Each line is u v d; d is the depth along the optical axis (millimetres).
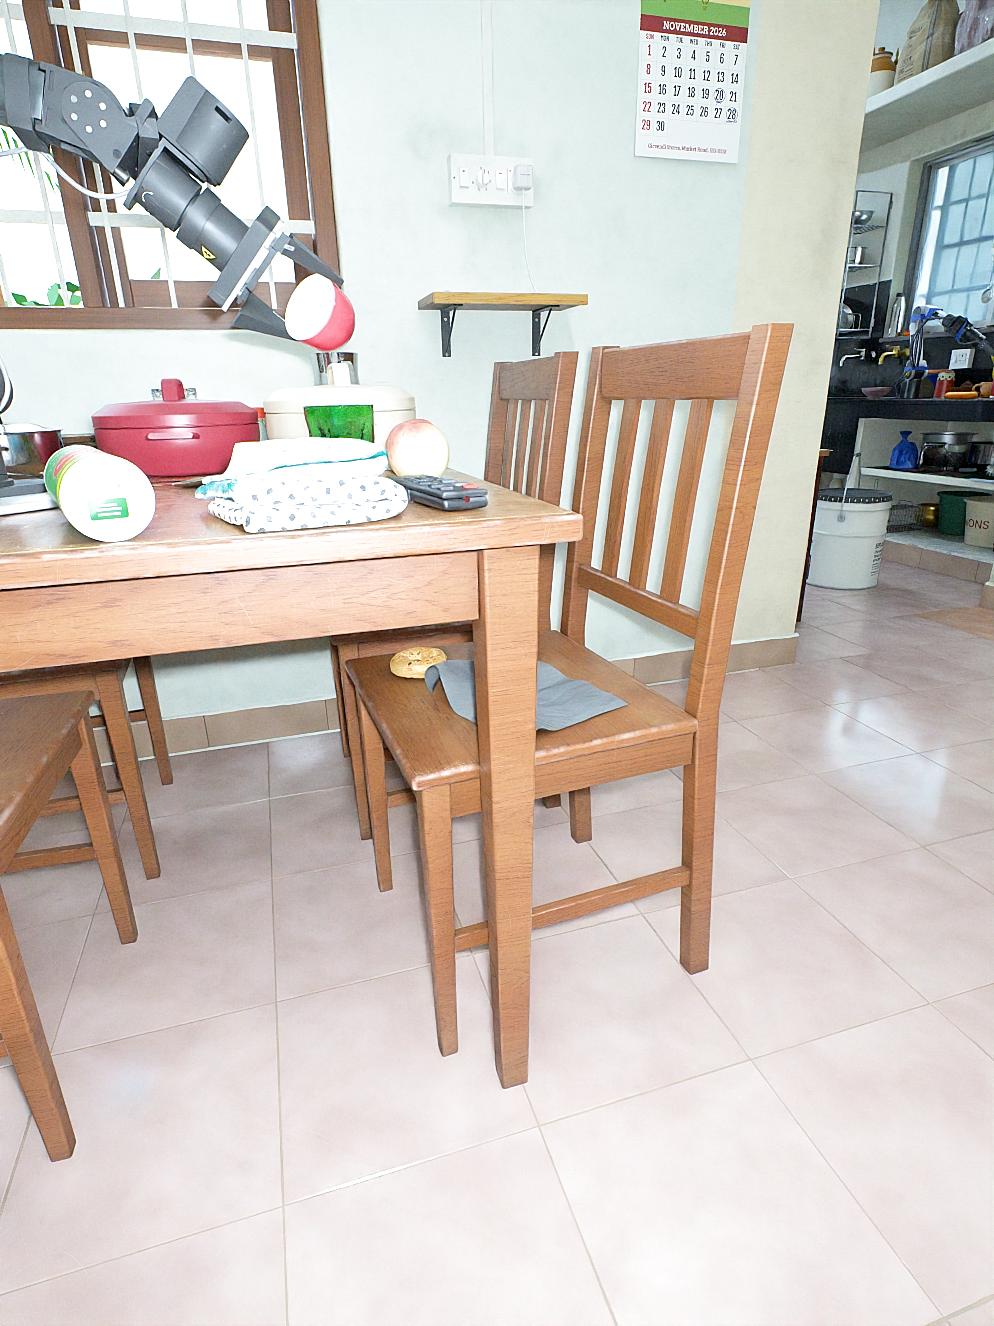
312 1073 972
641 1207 803
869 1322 700
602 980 1113
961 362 3781
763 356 807
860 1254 755
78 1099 943
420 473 888
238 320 797
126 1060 997
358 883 1349
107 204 1525
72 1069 986
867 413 3714
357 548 606
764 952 1161
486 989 1103
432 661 1095
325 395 1006
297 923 1250
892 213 4106
